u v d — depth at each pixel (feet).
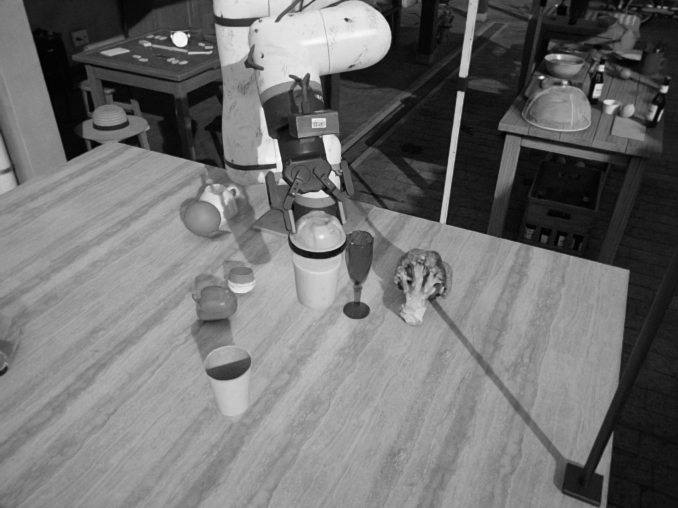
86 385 3.739
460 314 4.387
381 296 4.552
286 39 2.961
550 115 8.678
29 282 4.626
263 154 4.851
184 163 6.463
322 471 3.243
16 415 3.531
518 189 12.248
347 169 3.111
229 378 3.653
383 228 5.393
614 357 4.032
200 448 3.356
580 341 4.161
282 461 3.293
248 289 4.485
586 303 4.522
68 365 3.883
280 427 3.489
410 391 3.743
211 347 4.048
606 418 2.859
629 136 8.430
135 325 4.224
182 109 10.986
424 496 3.126
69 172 6.234
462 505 3.086
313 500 3.096
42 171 6.857
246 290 4.470
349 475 3.225
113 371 3.845
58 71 13.475
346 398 3.685
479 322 4.315
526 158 13.533
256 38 3.005
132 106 13.608
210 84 17.540
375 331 4.213
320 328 4.230
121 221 5.419
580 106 8.665
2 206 5.612
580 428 3.520
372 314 4.370
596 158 8.686
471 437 3.452
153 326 4.218
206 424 3.499
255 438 3.420
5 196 5.776
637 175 8.473
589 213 9.571
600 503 3.069
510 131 8.802
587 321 4.344
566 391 3.765
